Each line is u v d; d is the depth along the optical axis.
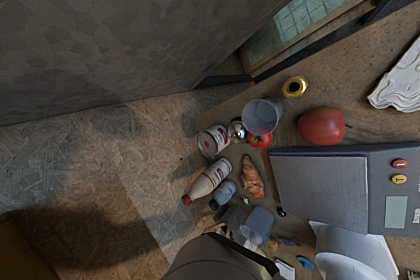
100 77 0.216
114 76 0.231
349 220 0.205
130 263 0.307
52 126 0.259
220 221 0.492
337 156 0.188
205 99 0.599
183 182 0.450
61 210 0.247
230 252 0.084
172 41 0.209
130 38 0.168
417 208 0.152
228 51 0.328
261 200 0.400
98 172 0.301
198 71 0.375
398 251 0.195
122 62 0.205
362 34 0.147
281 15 0.596
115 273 0.283
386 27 0.132
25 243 0.196
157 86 0.356
